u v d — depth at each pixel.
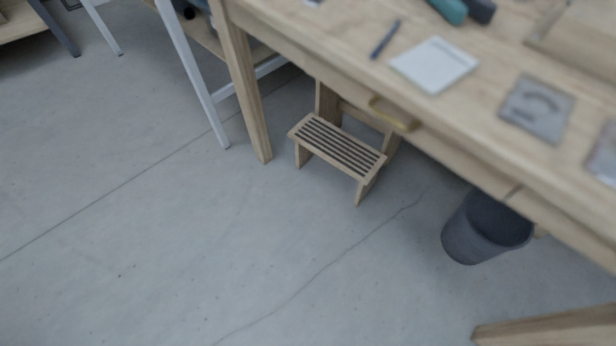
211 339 0.925
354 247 1.133
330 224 1.177
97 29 1.722
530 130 0.422
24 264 0.995
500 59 0.516
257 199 1.209
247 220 1.154
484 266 1.139
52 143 1.267
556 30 0.503
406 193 1.291
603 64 0.490
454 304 1.051
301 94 1.576
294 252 1.101
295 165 1.319
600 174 0.389
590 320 0.566
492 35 0.558
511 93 0.468
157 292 0.985
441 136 0.510
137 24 1.783
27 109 1.355
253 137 1.158
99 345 0.890
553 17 0.589
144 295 0.976
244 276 1.038
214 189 1.216
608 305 0.551
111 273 1.004
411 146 1.444
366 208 1.232
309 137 1.106
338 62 0.496
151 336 0.915
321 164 1.335
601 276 1.160
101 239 1.063
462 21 0.544
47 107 1.372
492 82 0.478
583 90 0.488
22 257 1.006
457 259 1.114
